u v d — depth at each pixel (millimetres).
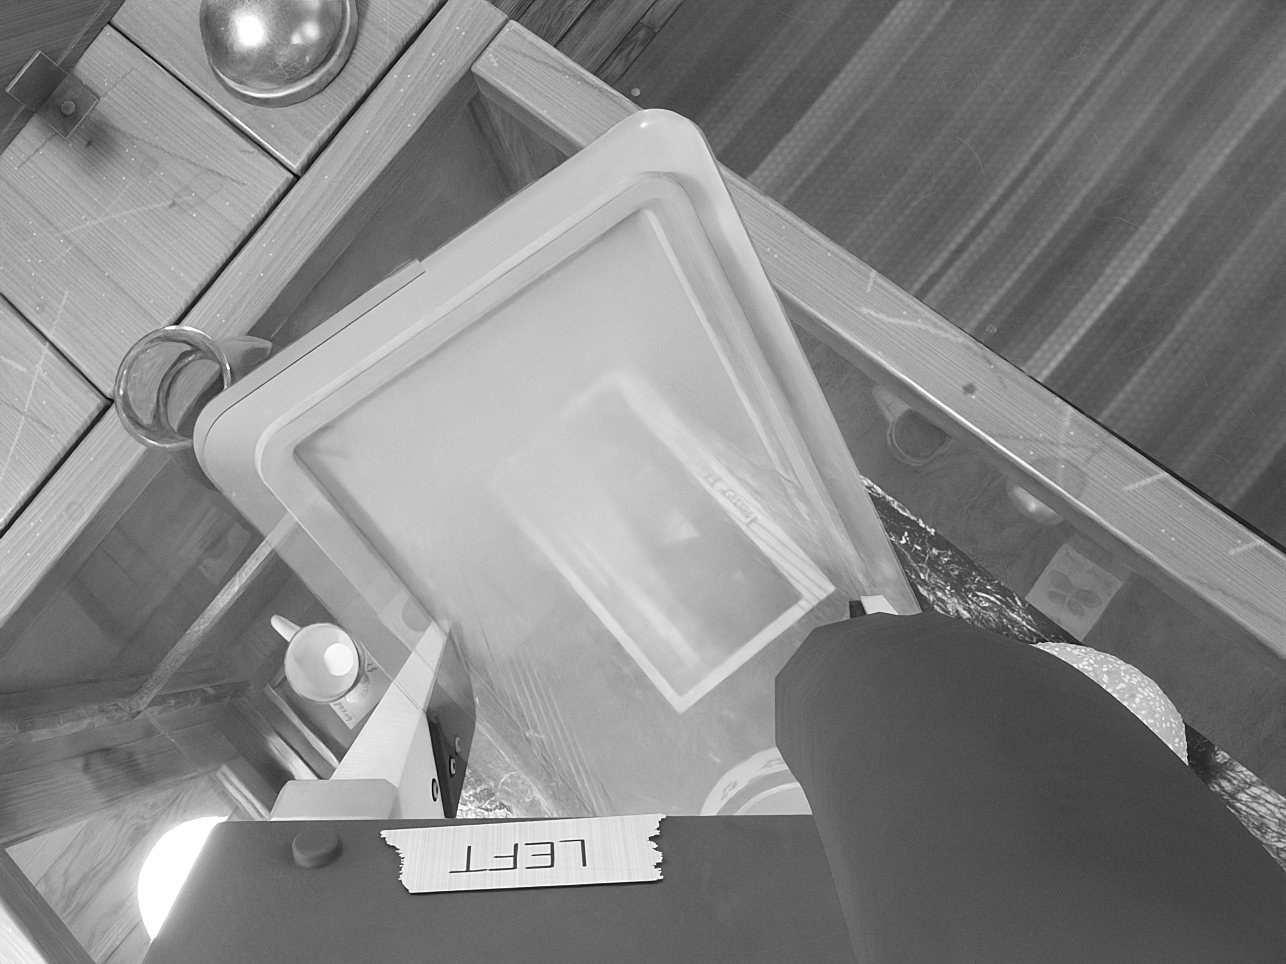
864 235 1435
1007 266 1383
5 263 705
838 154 1461
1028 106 1407
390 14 660
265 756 1158
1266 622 493
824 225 1451
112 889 1571
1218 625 516
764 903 129
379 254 824
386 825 154
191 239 671
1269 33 1346
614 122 611
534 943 129
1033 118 1403
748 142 1495
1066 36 1408
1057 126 1394
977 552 1344
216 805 1550
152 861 1561
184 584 971
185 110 687
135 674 1029
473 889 139
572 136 617
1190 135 1351
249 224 663
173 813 1565
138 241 681
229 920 142
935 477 1370
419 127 645
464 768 217
